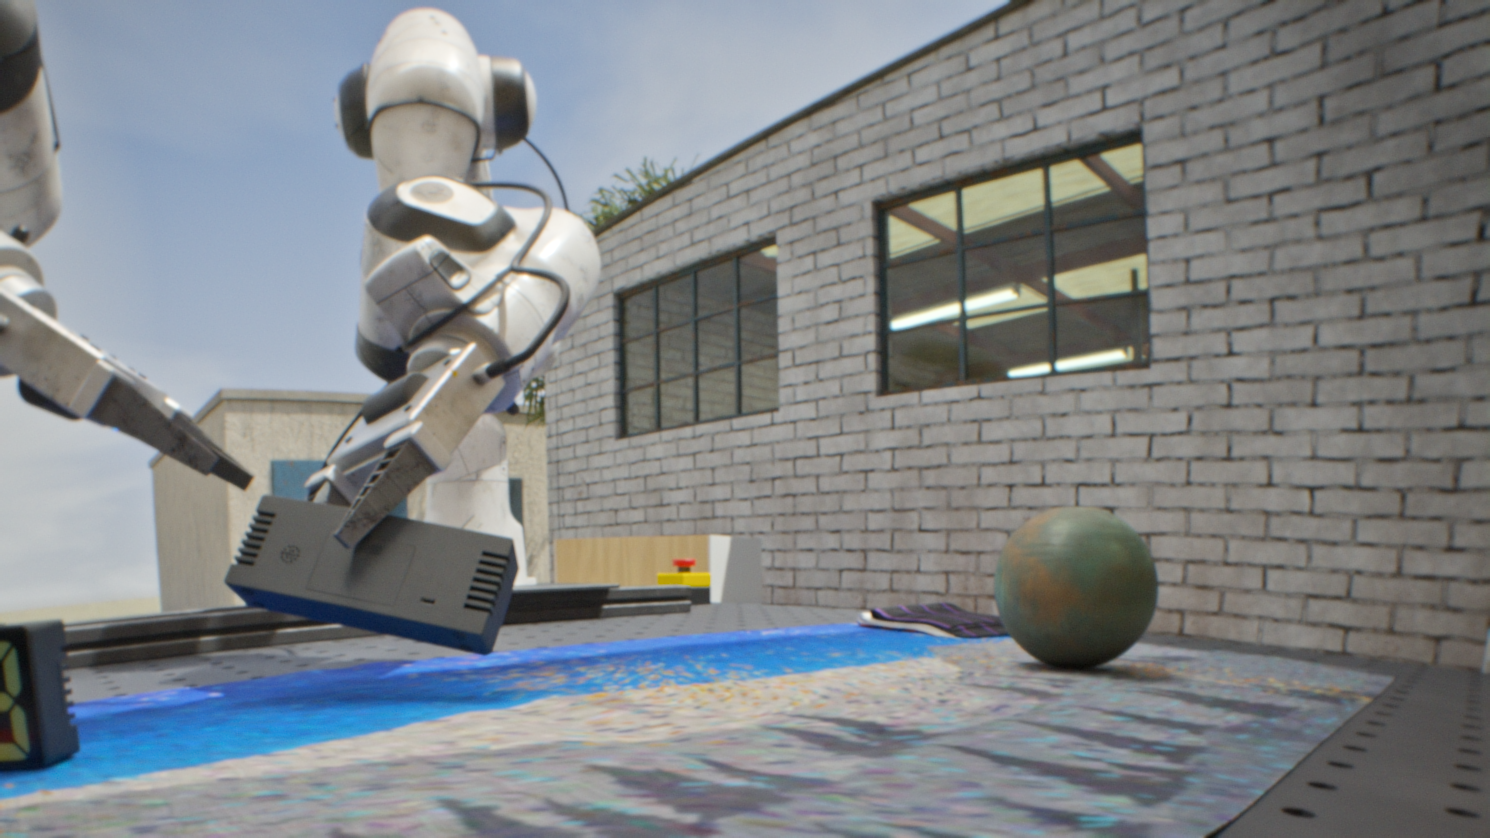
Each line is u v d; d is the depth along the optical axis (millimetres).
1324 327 2257
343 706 463
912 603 3792
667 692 491
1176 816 242
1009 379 3246
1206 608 2785
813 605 4244
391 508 466
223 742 375
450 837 238
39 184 426
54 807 269
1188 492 2752
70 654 754
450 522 1089
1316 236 2204
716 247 4274
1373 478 2249
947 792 272
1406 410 2129
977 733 364
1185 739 358
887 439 3724
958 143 3096
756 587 3467
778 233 3940
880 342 3691
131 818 257
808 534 4186
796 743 344
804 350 3979
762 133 3843
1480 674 676
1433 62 1878
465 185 557
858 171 3503
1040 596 552
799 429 4103
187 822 252
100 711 479
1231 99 2281
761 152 3899
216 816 258
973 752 328
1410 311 2058
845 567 4048
